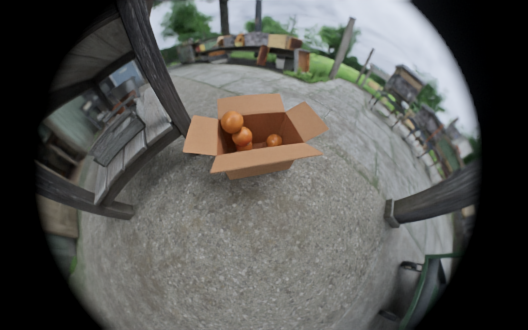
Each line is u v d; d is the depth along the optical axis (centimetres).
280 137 49.7
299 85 112.5
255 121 43.5
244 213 40.3
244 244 34.4
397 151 66.4
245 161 24.0
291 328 14.0
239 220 38.8
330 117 77.4
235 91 93.7
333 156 55.8
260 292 24.7
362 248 30.1
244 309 20.3
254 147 56.1
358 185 46.6
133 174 28.0
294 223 38.5
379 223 34.8
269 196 44.0
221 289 24.5
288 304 21.4
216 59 190.8
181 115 32.4
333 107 88.7
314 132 31.7
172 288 20.8
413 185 44.9
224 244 33.9
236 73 133.1
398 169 53.7
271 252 33.0
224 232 36.2
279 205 42.2
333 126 71.0
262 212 40.7
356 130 72.5
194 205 40.6
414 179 48.4
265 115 41.6
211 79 121.0
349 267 26.7
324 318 14.7
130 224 30.9
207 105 79.6
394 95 66.2
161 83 19.6
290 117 39.1
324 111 81.6
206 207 40.6
